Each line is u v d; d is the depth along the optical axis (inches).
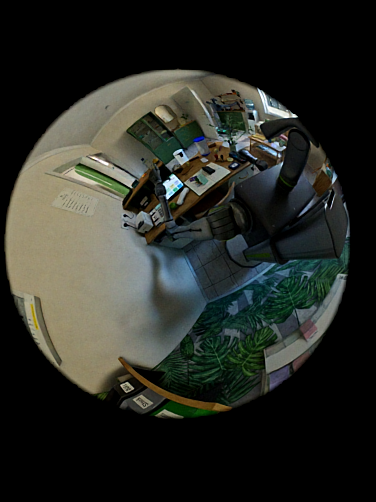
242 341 7.17
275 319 5.80
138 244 30.46
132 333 11.04
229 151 19.01
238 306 21.55
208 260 48.65
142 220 30.35
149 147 59.37
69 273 7.91
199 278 49.75
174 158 83.74
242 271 37.17
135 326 12.80
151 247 35.61
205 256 49.99
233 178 21.08
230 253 34.04
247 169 17.97
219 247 46.25
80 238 13.12
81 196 15.81
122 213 31.00
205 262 49.43
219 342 10.55
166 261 38.21
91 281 11.62
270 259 9.70
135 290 19.44
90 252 14.43
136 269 23.82
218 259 45.60
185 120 36.39
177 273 39.20
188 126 42.33
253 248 18.41
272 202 4.95
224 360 4.77
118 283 16.89
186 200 26.89
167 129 44.45
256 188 5.97
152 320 16.88
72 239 10.98
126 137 41.01
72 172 20.36
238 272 38.31
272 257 8.85
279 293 10.81
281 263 6.93
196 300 36.95
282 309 6.12
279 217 4.55
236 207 8.25
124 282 18.36
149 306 19.31
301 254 2.70
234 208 8.50
